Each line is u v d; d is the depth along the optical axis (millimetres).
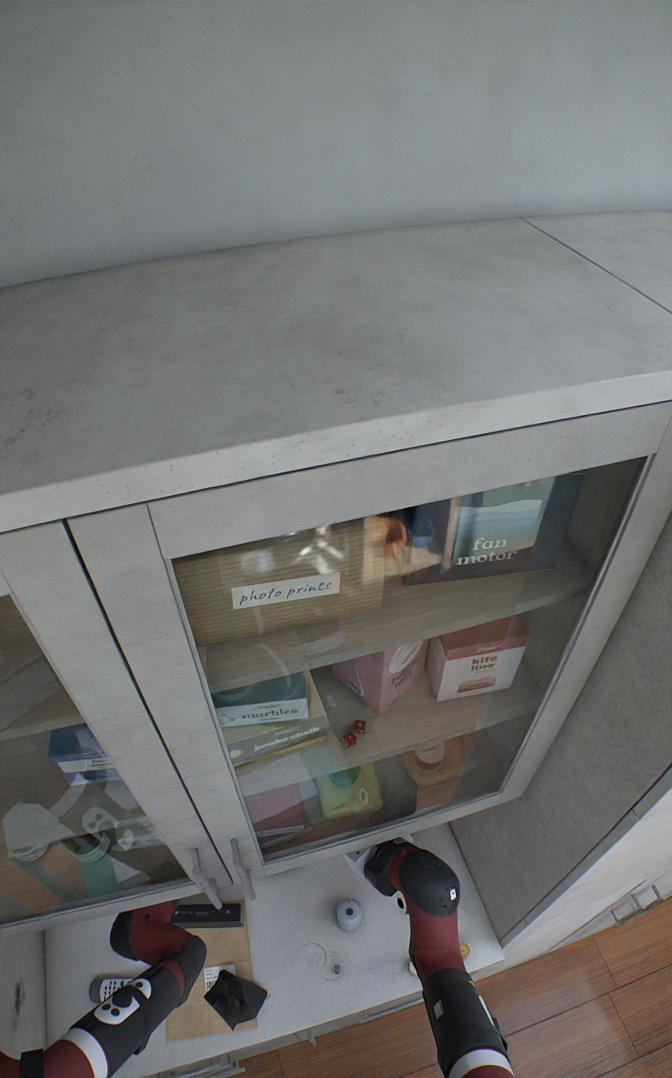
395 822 1025
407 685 927
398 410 426
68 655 493
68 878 995
